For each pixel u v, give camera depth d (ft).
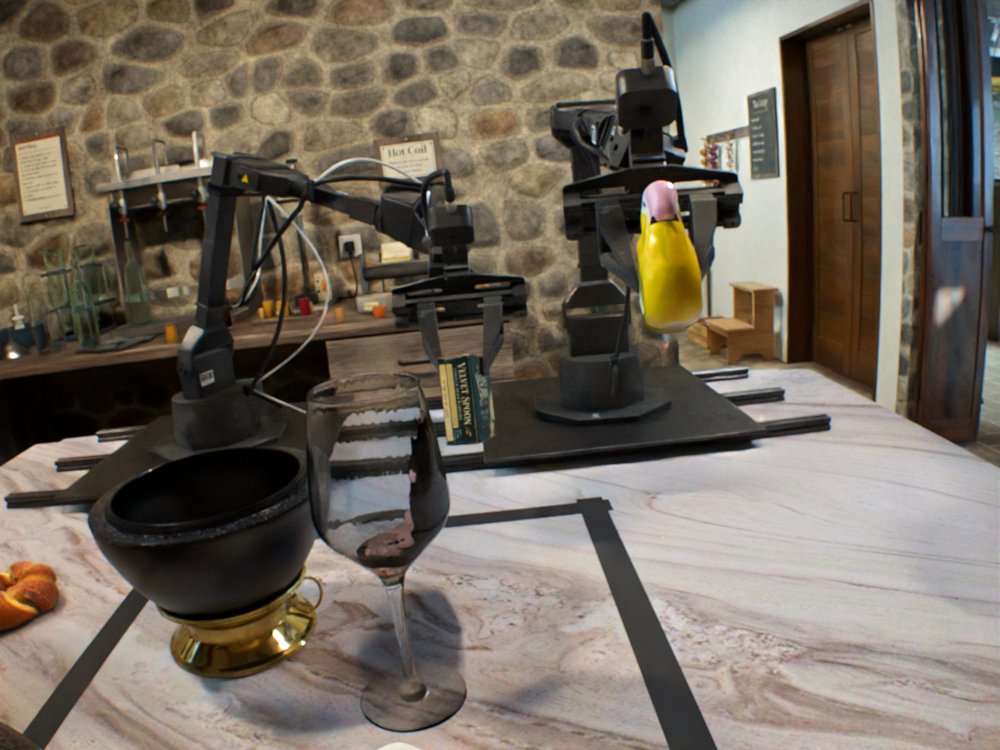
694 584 1.963
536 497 2.668
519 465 2.993
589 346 3.353
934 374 8.849
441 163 8.322
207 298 3.125
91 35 7.562
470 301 2.465
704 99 17.063
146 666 1.745
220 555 1.506
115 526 1.566
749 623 1.746
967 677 1.392
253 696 1.619
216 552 1.499
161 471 1.923
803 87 12.848
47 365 6.427
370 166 8.309
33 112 7.734
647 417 3.208
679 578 2.004
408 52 8.011
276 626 1.808
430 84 8.132
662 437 2.934
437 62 8.038
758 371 4.161
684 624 1.780
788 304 14.057
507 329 6.746
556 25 8.031
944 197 8.781
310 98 8.036
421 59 8.051
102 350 6.443
